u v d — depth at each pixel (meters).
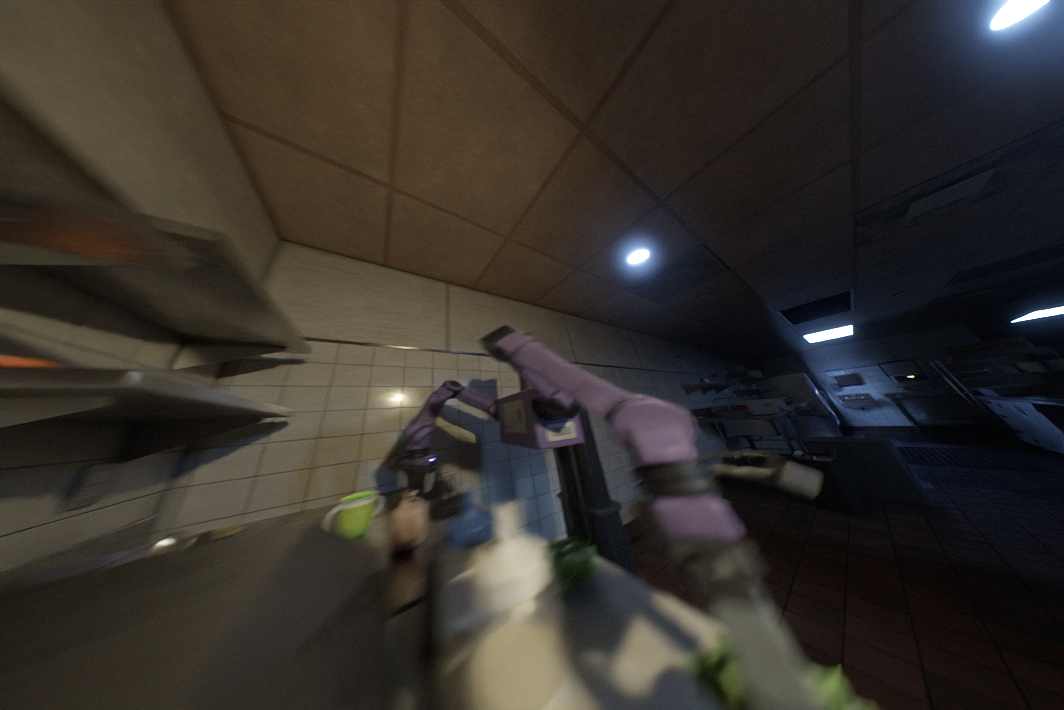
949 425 3.812
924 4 0.631
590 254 1.514
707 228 1.377
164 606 0.139
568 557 0.305
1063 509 1.504
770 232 1.458
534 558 0.157
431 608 0.235
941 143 1.004
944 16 0.655
